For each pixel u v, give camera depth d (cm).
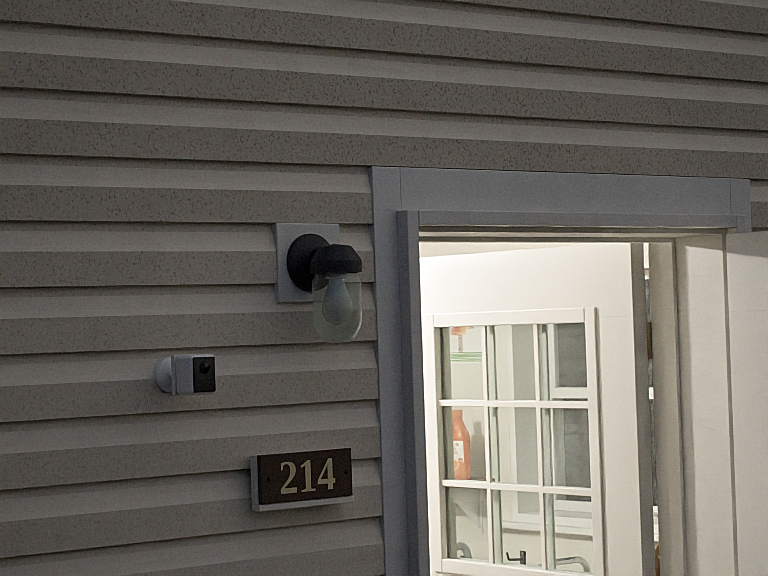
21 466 330.5
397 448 381.8
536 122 410.9
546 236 427.5
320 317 371.6
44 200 335.2
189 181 354.6
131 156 346.5
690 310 452.4
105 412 341.2
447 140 393.5
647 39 432.2
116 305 344.1
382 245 381.4
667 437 457.1
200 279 354.8
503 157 403.0
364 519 378.1
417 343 381.9
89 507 338.9
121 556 343.2
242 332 360.2
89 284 340.1
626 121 426.4
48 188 335.8
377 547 378.3
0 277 329.3
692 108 440.0
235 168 361.9
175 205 351.9
